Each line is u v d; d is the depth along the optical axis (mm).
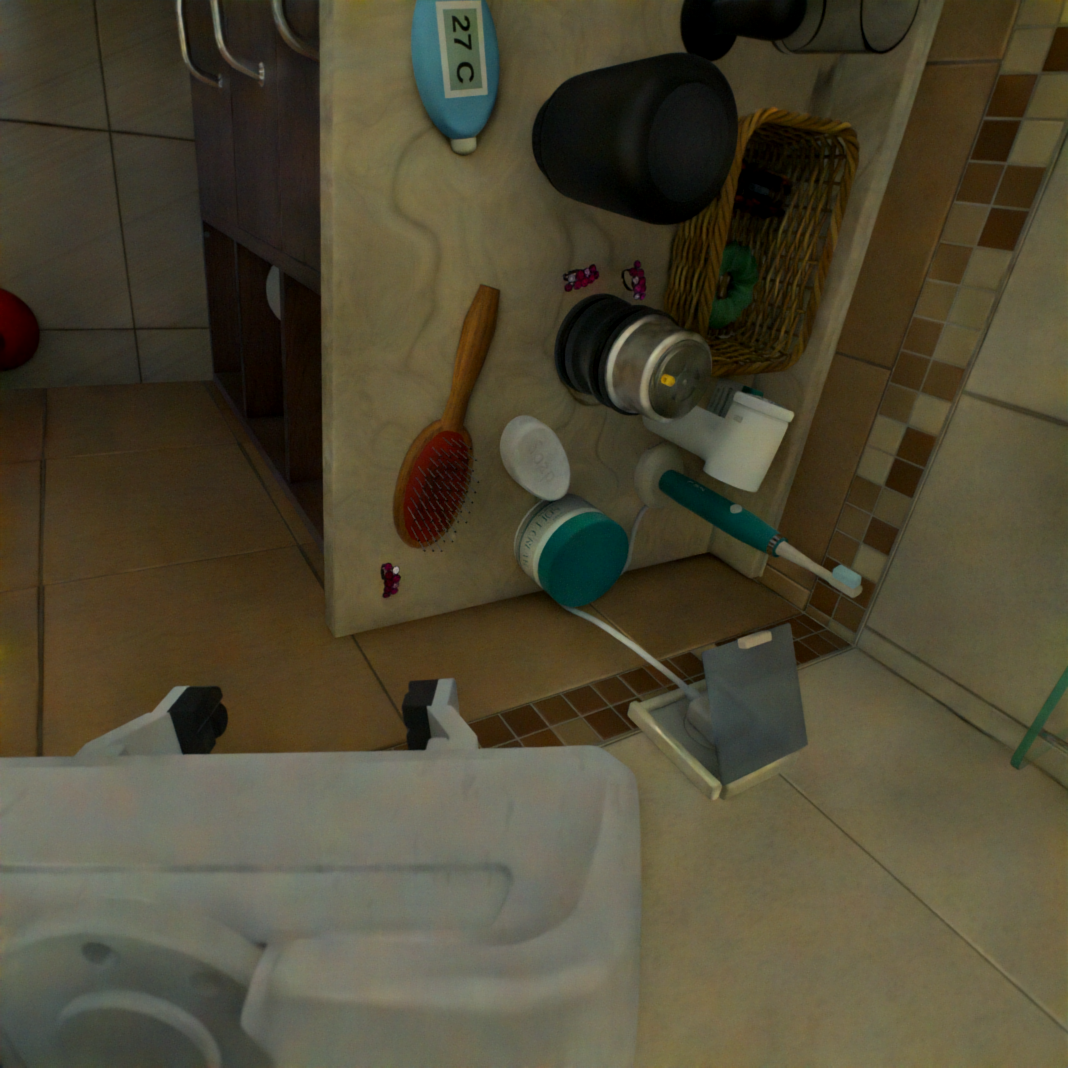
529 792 159
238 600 677
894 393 653
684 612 752
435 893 138
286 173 632
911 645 676
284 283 713
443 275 527
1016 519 579
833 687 663
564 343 601
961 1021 391
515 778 164
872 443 680
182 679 569
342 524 581
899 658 689
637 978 133
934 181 593
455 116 457
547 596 749
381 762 172
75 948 119
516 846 145
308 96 549
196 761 178
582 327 586
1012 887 478
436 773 167
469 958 112
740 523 644
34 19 940
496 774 166
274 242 704
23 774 177
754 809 517
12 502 795
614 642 688
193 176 1124
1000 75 538
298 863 145
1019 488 573
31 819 162
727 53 564
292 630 645
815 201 672
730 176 535
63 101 997
